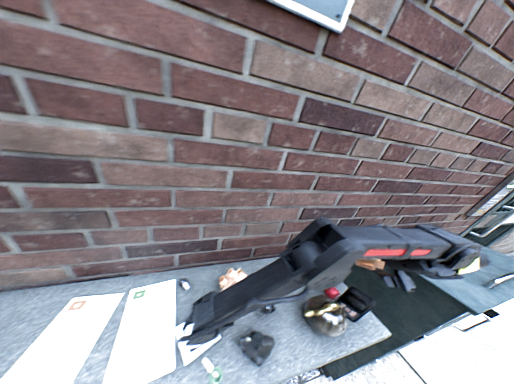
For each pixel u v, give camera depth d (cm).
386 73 34.8
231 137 33.4
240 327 38.0
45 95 23.2
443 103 43.9
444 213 84.8
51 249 36.4
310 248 25.6
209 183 38.0
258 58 27.4
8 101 22.5
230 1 23.0
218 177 37.8
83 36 21.4
